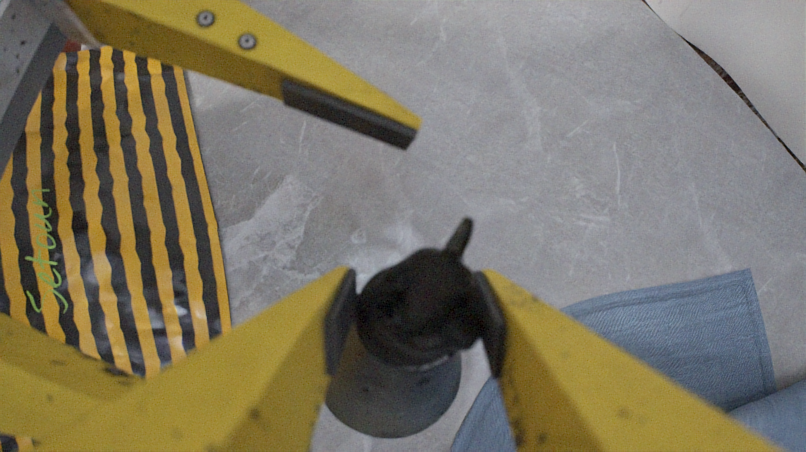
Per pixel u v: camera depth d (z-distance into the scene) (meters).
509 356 0.074
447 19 0.271
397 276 0.085
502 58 0.263
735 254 0.230
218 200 0.257
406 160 0.254
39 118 0.227
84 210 0.210
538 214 0.242
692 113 0.248
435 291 0.083
